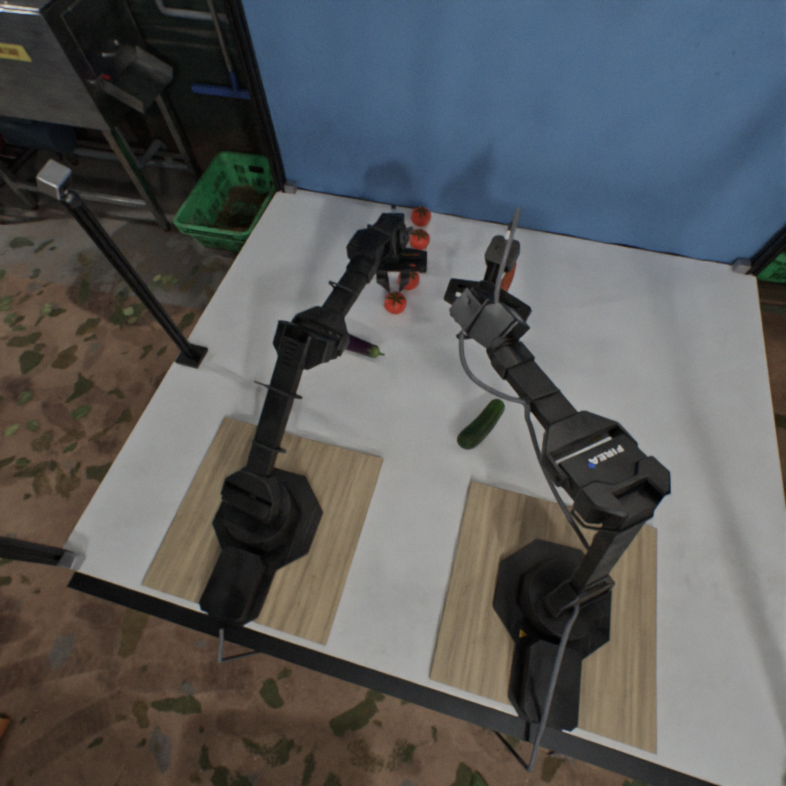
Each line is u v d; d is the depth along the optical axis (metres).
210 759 1.291
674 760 0.690
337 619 0.791
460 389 1.006
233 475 0.734
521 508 0.865
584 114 0.952
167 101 2.131
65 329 2.041
